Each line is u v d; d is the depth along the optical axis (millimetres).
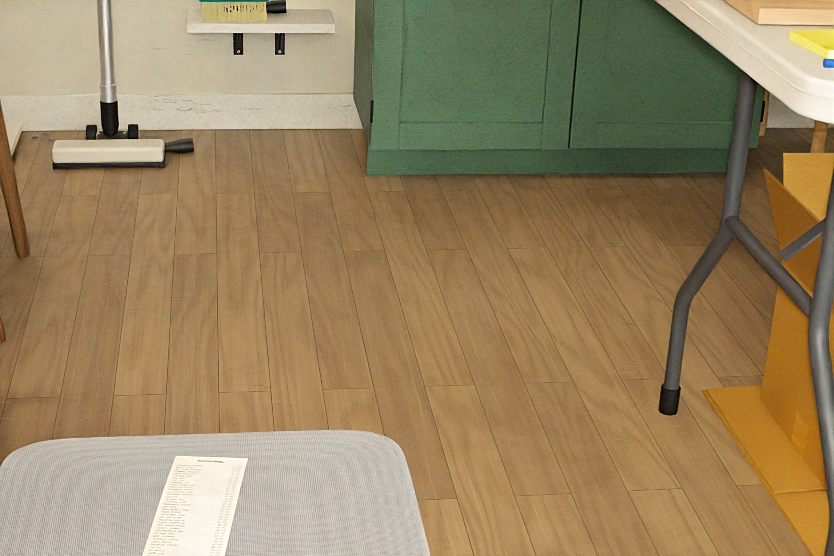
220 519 1169
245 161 3241
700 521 1950
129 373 2278
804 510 1969
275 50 3392
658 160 3275
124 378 2262
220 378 2276
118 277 2621
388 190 3104
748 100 1865
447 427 2162
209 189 3065
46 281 2591
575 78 3090
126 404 2185
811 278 2024
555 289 2653
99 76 3362
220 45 3372
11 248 2725
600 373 2347
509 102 3099
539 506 1970
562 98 3104
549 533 1909
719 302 2629
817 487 2024
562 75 3082
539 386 2296
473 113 3098
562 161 3242
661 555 1872
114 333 2408
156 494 1202
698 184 3225
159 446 1288
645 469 2072
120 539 1139
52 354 2327
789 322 2136
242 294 2575
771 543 1907
